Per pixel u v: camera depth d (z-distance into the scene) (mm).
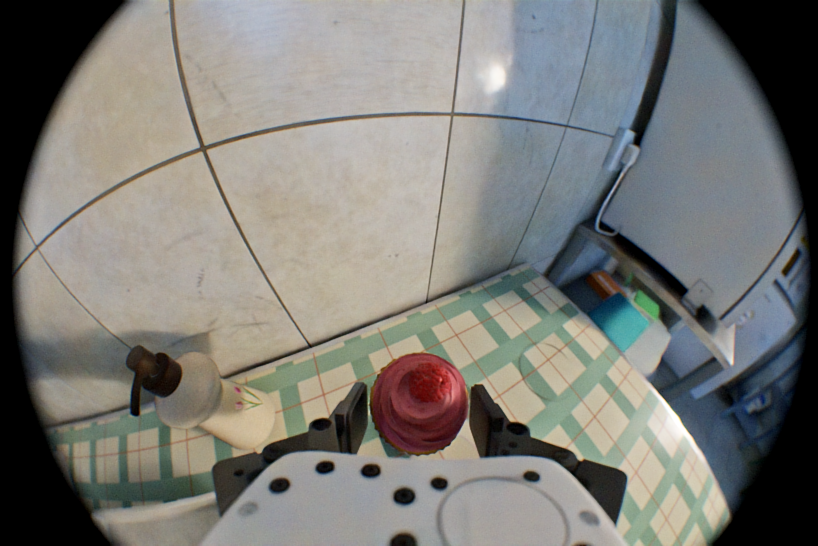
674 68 171
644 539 102
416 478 52
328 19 92
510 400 251
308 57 105
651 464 169
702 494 104
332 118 140
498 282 392
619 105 253
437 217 254
